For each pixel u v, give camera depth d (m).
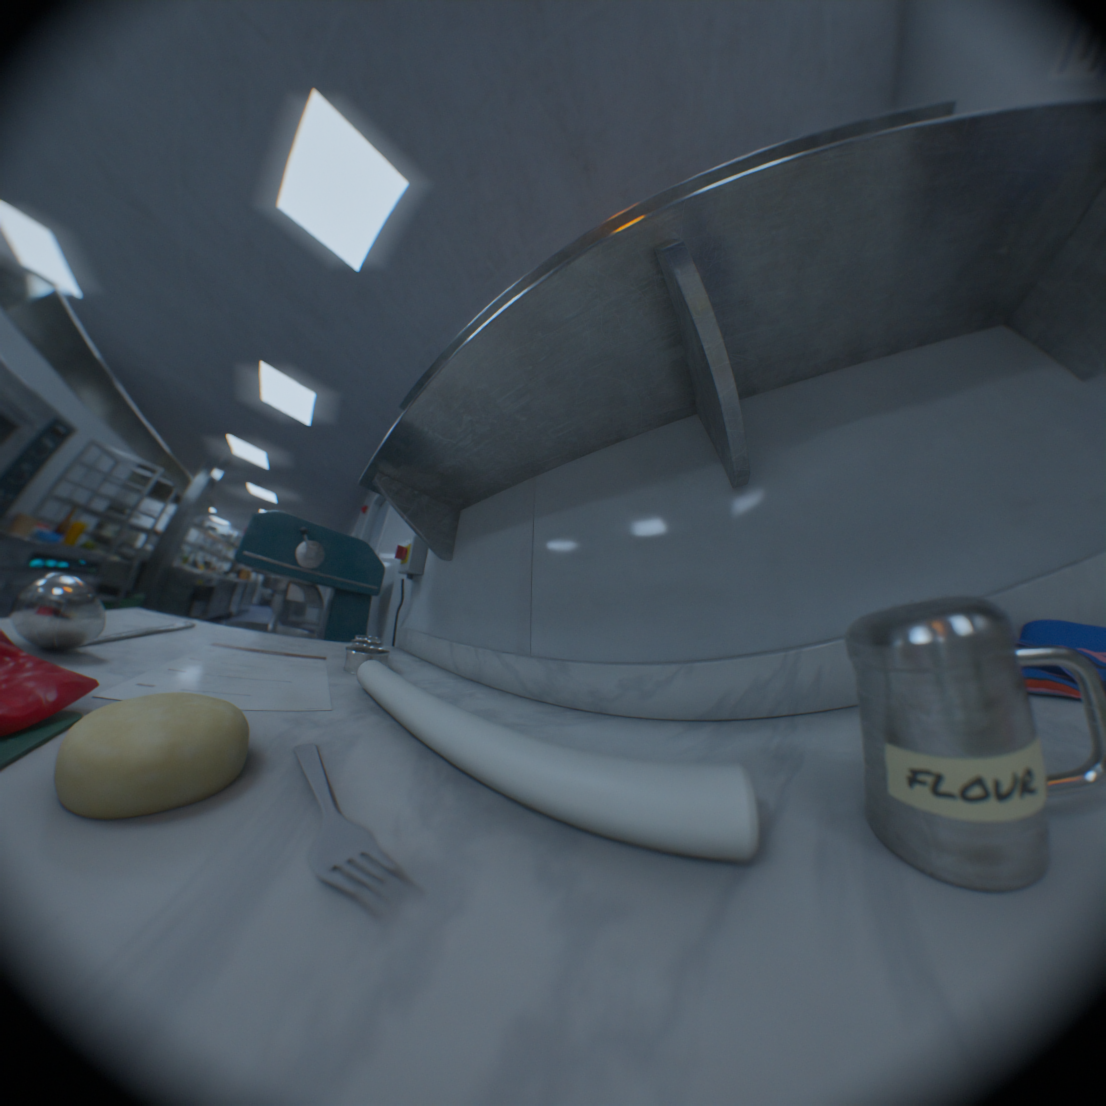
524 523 0.480
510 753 0.103
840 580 0.157
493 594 0.458
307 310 0.728
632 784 0.070
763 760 0.088
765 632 0.191
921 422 0.115
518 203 0.545
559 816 0.069
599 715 0.230
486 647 0.415
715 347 0.171
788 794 0.054
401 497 0.509
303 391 1.214
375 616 0.868
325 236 0.453
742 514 0.254
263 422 1.335
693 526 0.289
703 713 0.175
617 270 0.164
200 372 0.666
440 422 0.356
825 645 0.133
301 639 0.357
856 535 0.157
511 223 0.623
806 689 0.127
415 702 0.158
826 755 0.066
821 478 0.199
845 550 0.161
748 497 0.255
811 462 0.212
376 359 1.171
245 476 2.016
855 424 0.179
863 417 0.172
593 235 0.281
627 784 0.071
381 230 0.527
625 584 0.316
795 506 0.213
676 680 0.206
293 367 1.008
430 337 1.122
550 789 0.079
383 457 0.422
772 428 0.257
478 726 0.129
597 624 0.315
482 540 0.548
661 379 0.288
